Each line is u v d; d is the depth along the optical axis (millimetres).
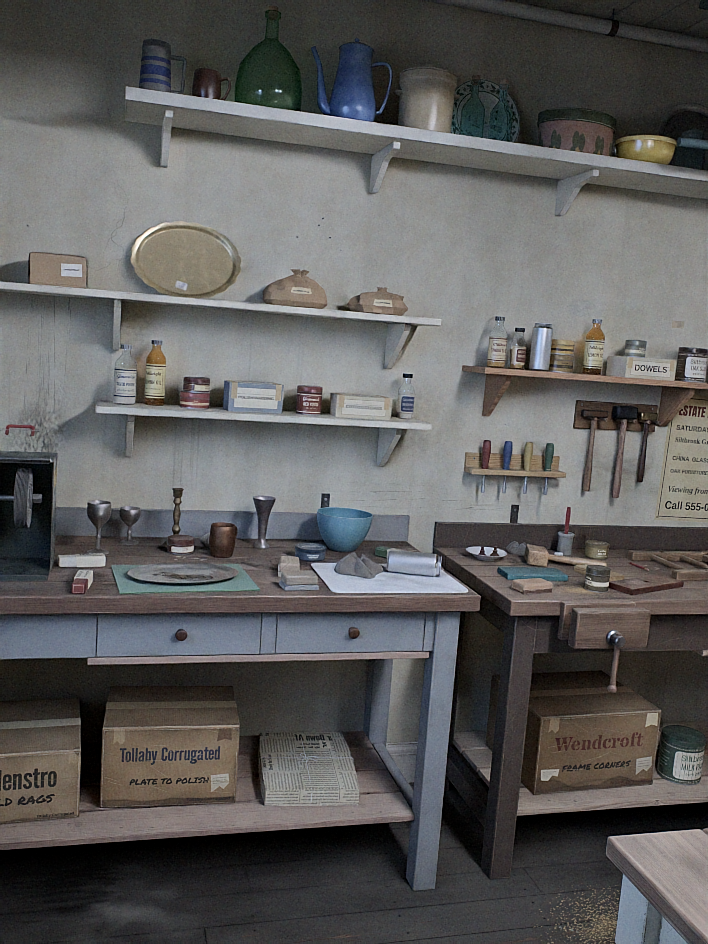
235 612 2286
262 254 2837
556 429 3194
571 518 3263
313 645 2407
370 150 2798
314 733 2959
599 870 2769
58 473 2778
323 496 3004
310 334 2915
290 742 2882
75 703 2707
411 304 2987
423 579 2571
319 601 2340
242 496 2938
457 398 3079
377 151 2804
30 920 2339
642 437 3288
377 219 2915
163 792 2529
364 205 2897
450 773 3045
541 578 2665
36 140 2621
